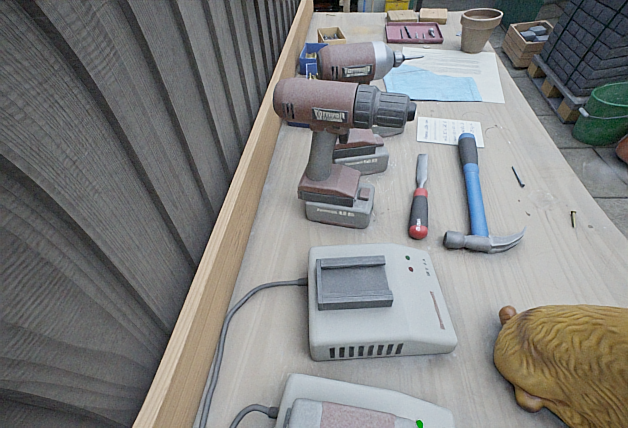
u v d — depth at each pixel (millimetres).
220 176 570
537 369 376
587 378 343
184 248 445
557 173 700
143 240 358
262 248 579
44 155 243
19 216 236
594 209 630
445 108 880
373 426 298
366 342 406
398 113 445
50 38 262
